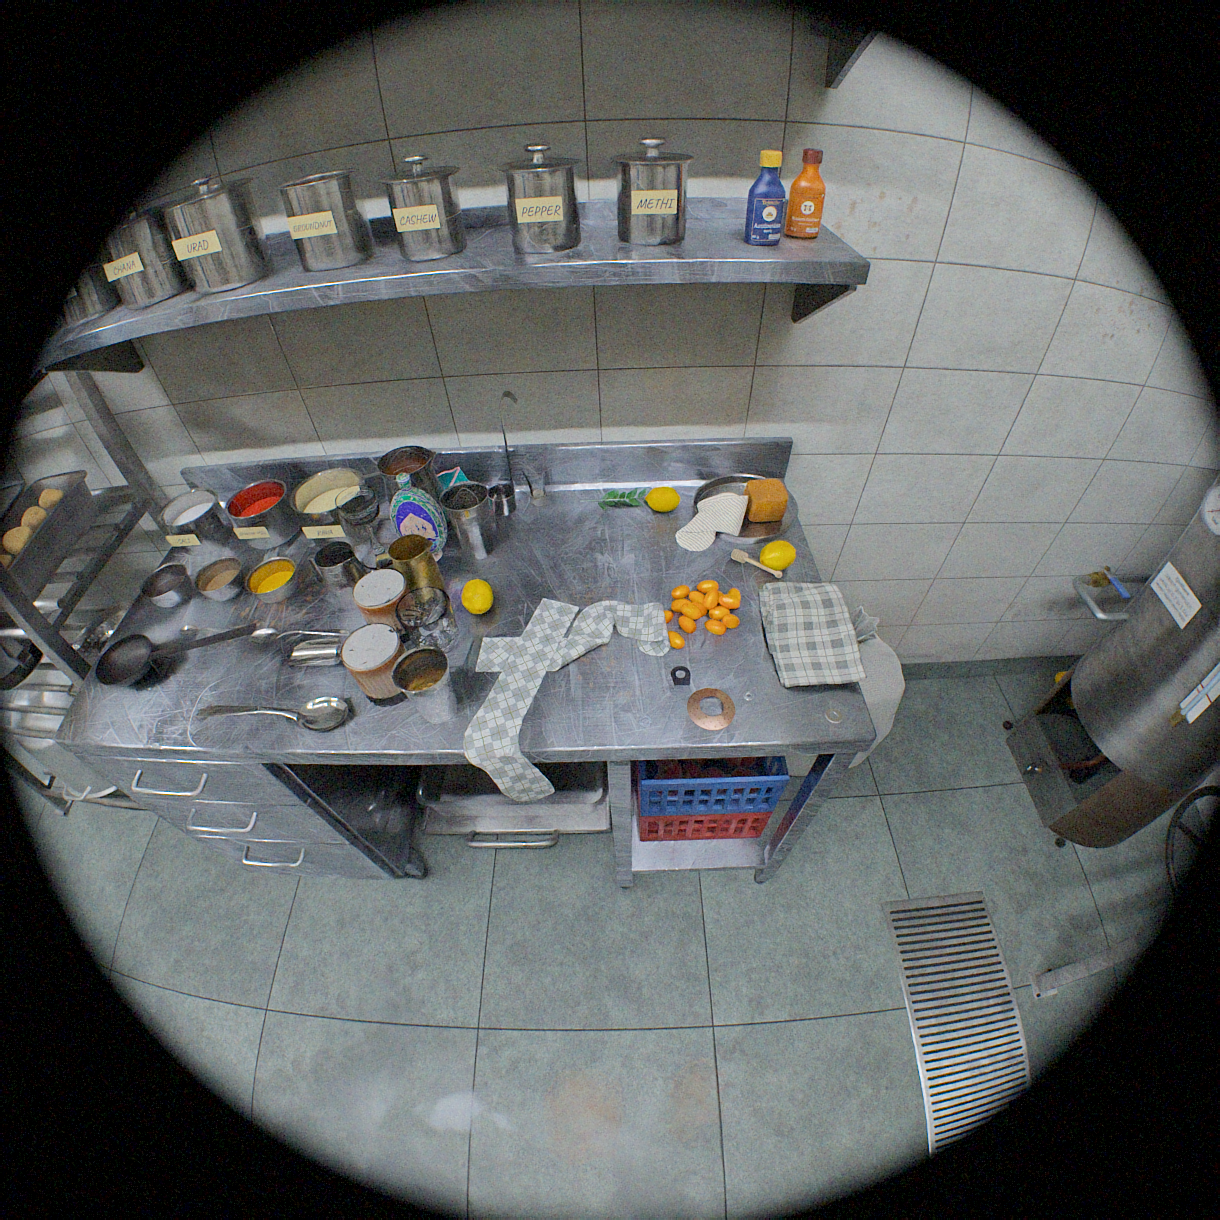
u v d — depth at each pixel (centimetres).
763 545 105.4
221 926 134.5
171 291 70.6
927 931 131.3
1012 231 82.2
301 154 73.3
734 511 106.1
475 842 132.9
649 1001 124.4
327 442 112.6
